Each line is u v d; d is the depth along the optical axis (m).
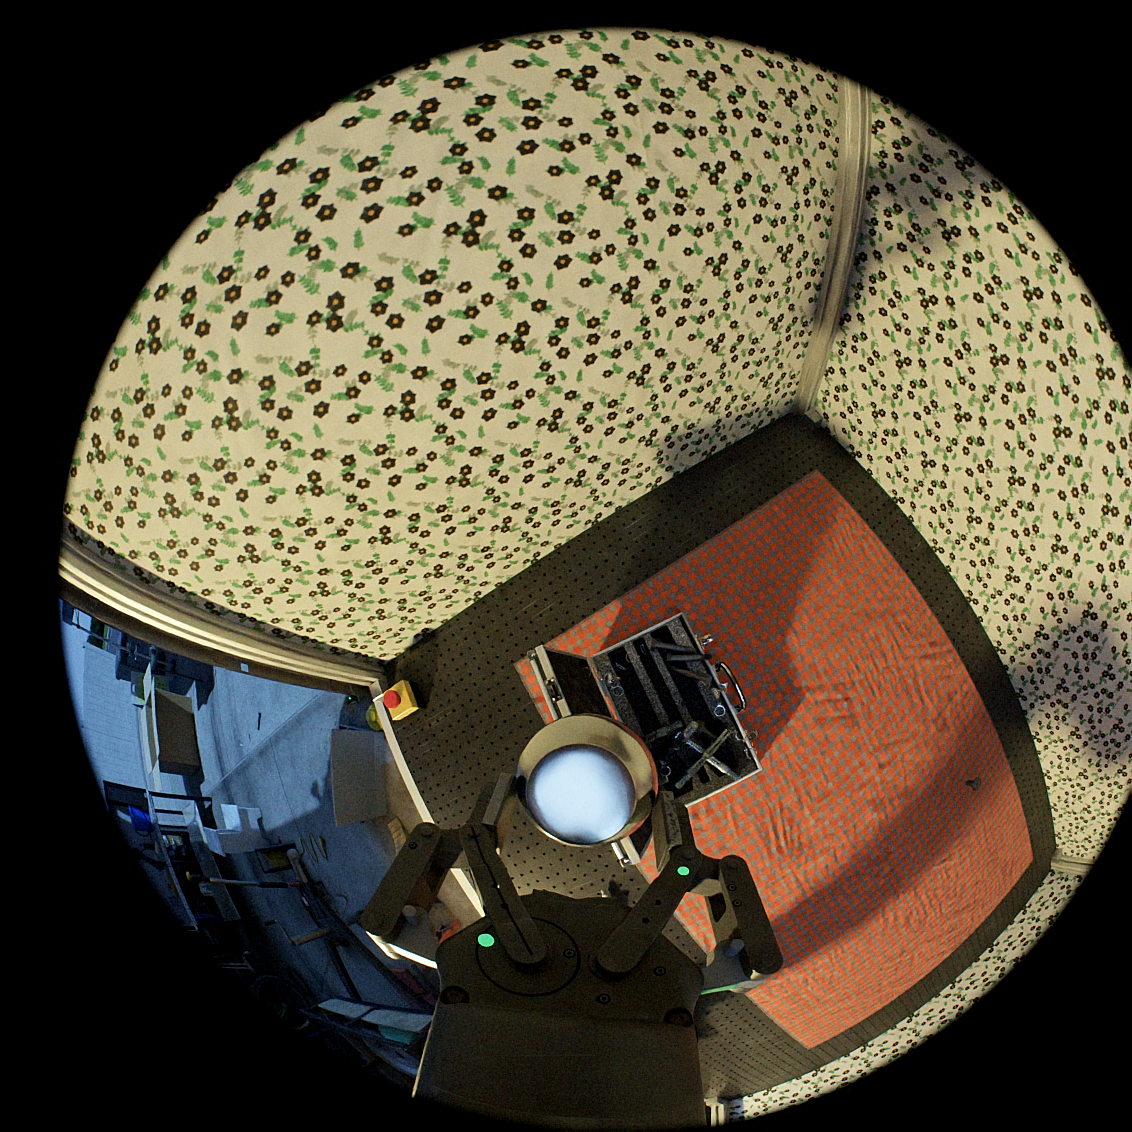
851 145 0.162
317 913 0.873
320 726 1.605
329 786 1.470
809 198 0.289
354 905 1.182
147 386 0.087
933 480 0.566
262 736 1.642
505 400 0.433
